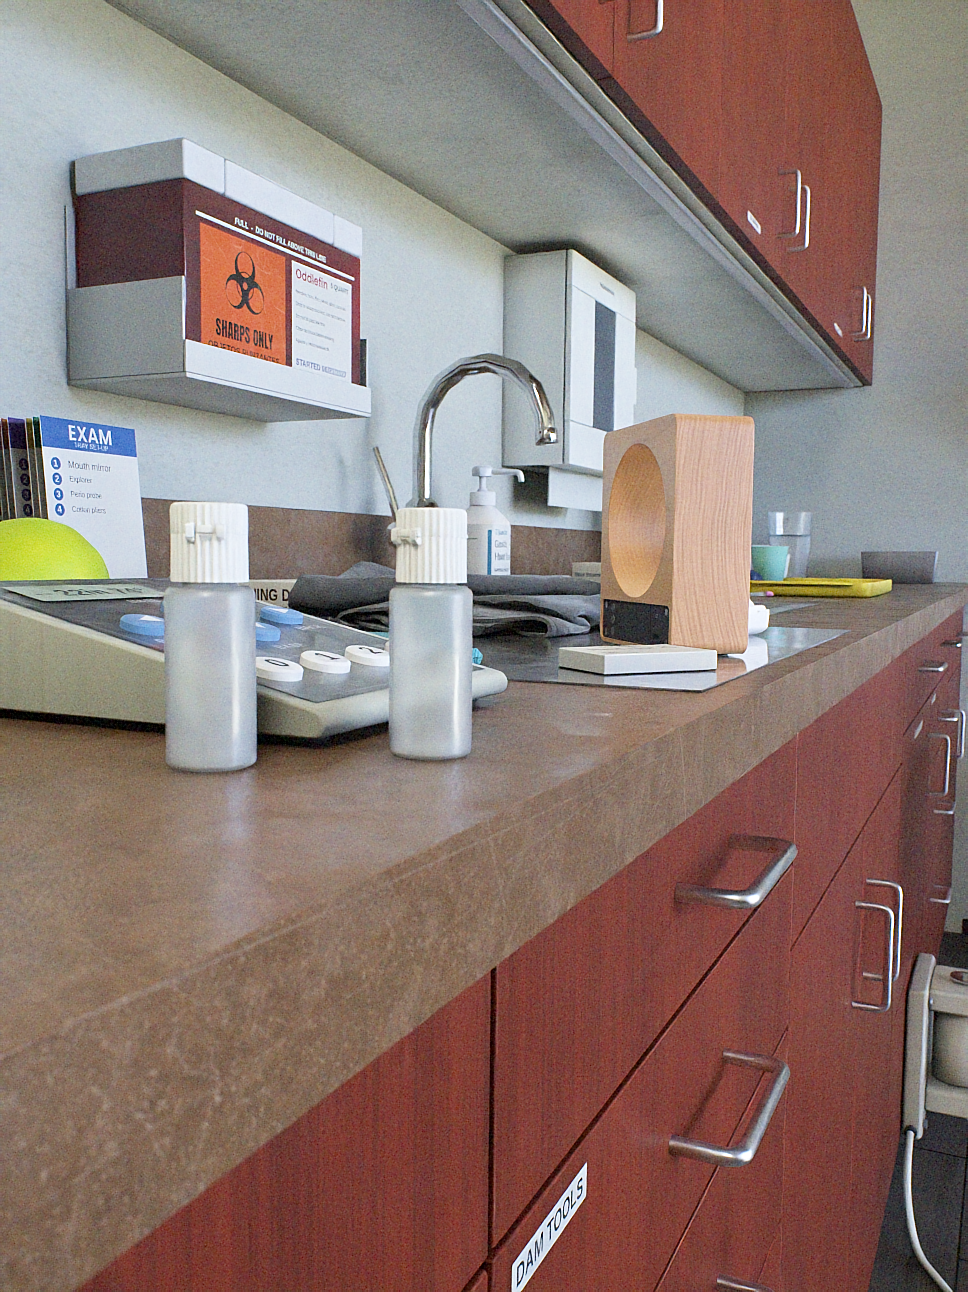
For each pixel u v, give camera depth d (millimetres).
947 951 2746
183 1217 191
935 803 2101
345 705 313
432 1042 273
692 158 1301
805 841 765
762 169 1633
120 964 144
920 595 1721
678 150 1250
